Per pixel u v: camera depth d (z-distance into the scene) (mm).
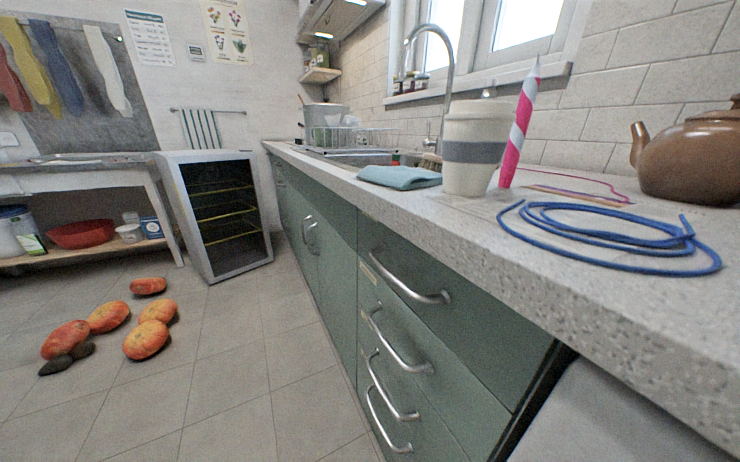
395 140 1269
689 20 396
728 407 92
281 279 1679
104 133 1624
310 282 1279
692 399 101
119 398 917
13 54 1327
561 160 612
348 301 695
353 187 407
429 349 355
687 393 102
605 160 534
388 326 473
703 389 98
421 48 1135
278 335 1219
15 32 1209
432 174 432
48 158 1364
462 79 932
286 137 2148
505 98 711
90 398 914
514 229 221
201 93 1768
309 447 784
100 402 901
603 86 513
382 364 540
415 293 299
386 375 530
